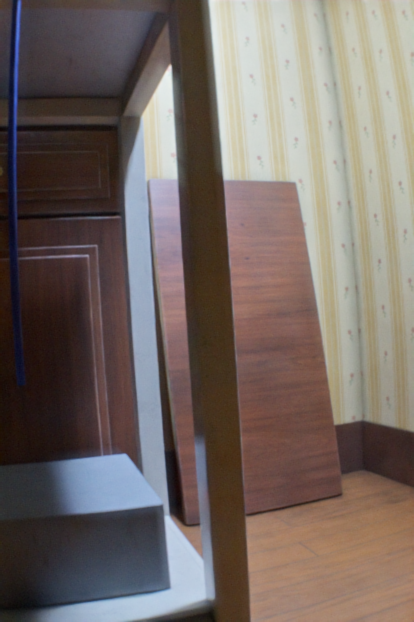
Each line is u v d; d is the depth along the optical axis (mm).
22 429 908
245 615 511
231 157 1603
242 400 1441
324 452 1479
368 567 1008
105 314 967
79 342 944
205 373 507
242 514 513
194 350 519
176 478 1513
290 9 1692
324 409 1505
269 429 1446
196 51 516
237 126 1613
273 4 1673
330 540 1170
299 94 1684
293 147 1668
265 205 1584
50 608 518
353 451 1692
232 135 1607
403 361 1503
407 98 1388
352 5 1565
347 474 1670
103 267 969
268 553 1135
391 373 1558
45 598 522
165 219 1484
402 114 1418
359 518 1284
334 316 1689
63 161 945
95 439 946
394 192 1491
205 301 509
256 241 1550
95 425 947
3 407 899
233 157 1605
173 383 1397
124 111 827
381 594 889
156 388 848
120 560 547
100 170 968
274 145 1648
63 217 970
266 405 1458
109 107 842
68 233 952
